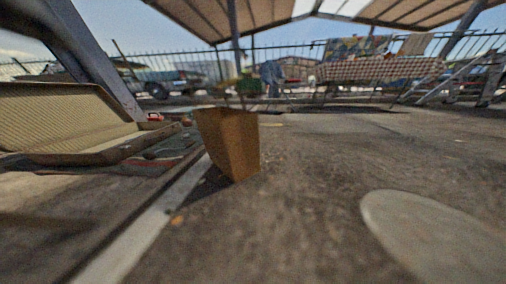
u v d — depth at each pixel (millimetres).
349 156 574
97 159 511
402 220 296
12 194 406
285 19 7473
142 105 2891
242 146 377
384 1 5783
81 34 835
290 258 236
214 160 529
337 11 6758
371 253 240
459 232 270
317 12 7017
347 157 567
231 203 353
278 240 264
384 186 398
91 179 467
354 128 954
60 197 389
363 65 1421
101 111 835
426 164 503
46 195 398
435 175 441
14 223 207
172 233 282
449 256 232
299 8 6687
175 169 513
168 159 583
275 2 5831
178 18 5588
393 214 311
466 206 327
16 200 382
